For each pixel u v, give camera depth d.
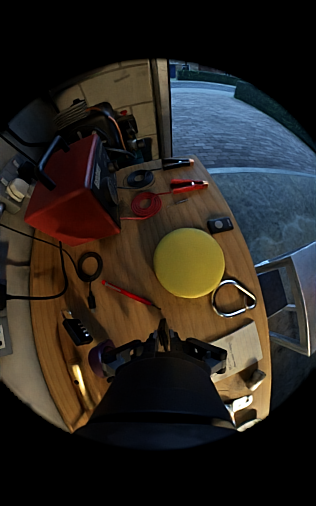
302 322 0.283
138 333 0.241
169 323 0.241
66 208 0.173
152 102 0.437
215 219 0.280
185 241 0.256
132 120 0.390
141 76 0.281
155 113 0.502
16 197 0.183
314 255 0.319
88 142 0.199
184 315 0.242
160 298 0.257
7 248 0.189
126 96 0.380
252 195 1.186
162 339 0.163
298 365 0.589
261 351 0.187
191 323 0.236
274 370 0.655
